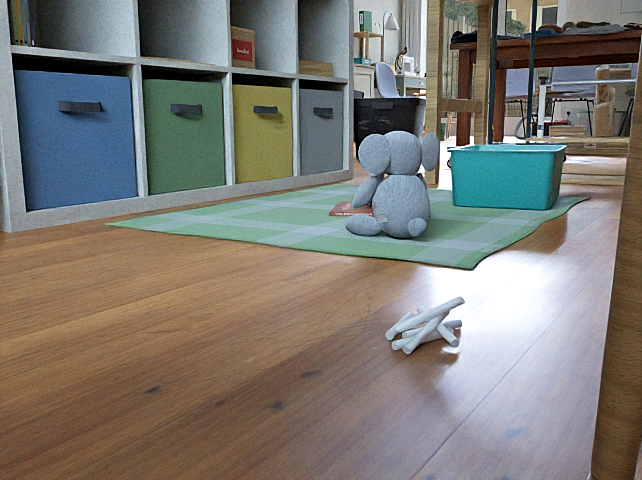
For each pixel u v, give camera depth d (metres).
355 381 0.571
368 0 7.594
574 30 4.122
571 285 0.895
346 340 0.678
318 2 2.485
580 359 0.619
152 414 0.509
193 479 0.416
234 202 1.814
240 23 2.271
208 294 0.862
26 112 1.381
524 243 1.201
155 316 0.766
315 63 2.348
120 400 0.535
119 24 1.610
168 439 0.469
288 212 1.605
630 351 0.388
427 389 0.553
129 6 1.582
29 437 0.474
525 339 0.677
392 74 6.785
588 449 0.451
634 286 0.383
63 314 0.777
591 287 0.884
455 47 4.518
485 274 0.962
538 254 1.102
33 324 0.739
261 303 0.818
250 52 2.052
